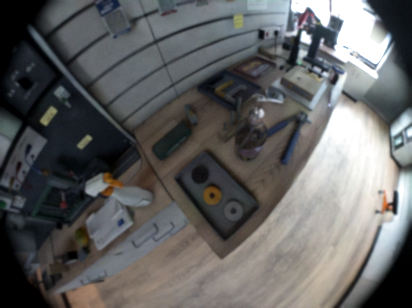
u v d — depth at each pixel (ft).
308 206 3.052
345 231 2.303
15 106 0.338
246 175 1.145
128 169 1.550
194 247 3.153
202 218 1.034
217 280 2.592
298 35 1.393
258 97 0.668
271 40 2.219
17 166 0.490
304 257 2.390
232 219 0.957
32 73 0.355
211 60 1.773
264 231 3.044
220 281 2.566
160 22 0.955
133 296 2.425
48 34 0.348
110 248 1.081
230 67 2.048
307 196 3.195
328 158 3.540
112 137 1.404
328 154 3.603
